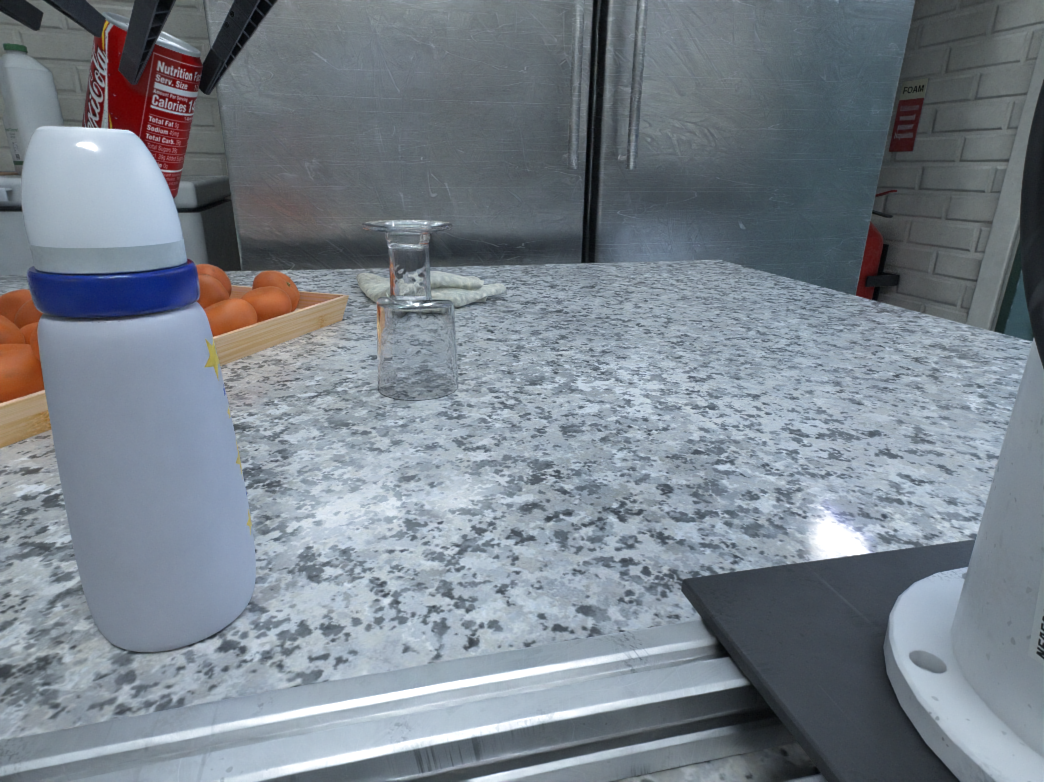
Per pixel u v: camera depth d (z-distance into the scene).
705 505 0.361
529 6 1.280
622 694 0.193
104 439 0.217
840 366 0.612
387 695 0.192
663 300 0.897
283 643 0.255
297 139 1.255
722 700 0.199
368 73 1.249
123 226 0.206
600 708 0.189
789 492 0.376
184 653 0.250
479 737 0.180
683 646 0.213
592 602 0.280
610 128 1.395
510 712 0.186
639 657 0.209
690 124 1.436
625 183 1.442
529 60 1.312
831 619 0.217
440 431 0.454
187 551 0.237
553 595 0.284
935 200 1.872
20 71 1.402
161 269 0.218
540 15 1.290
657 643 0.213
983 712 0.169
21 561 0.306
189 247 1.462
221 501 0.245
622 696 0.192
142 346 0.214
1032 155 0.140
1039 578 0.155
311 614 0.271
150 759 0.178
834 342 0.694
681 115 1.424
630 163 1.370
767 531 0.336
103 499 0.223
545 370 0.590
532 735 0.185
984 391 0.549
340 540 0.323
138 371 0.215
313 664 0.245
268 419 0.472
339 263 1.348
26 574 0.297
